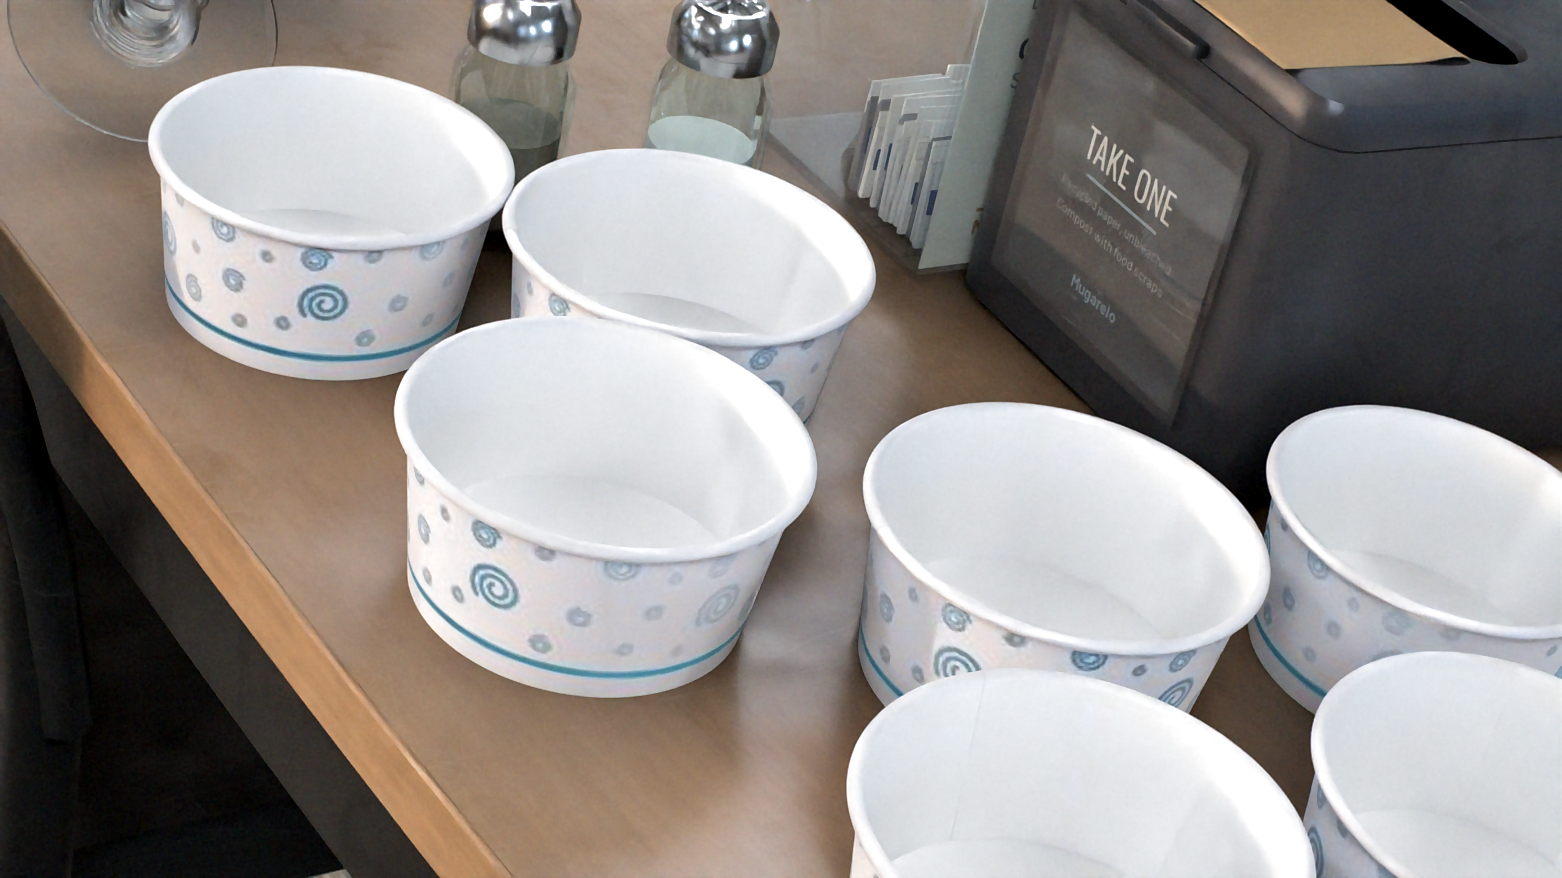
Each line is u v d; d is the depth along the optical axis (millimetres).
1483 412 914
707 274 905
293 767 784
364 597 754
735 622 751
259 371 836
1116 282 885
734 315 907
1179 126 847
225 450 798
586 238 889
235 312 826
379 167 904
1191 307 855
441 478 711
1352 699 720
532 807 696
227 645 806
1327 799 675
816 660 771
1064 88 893
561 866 680
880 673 757
